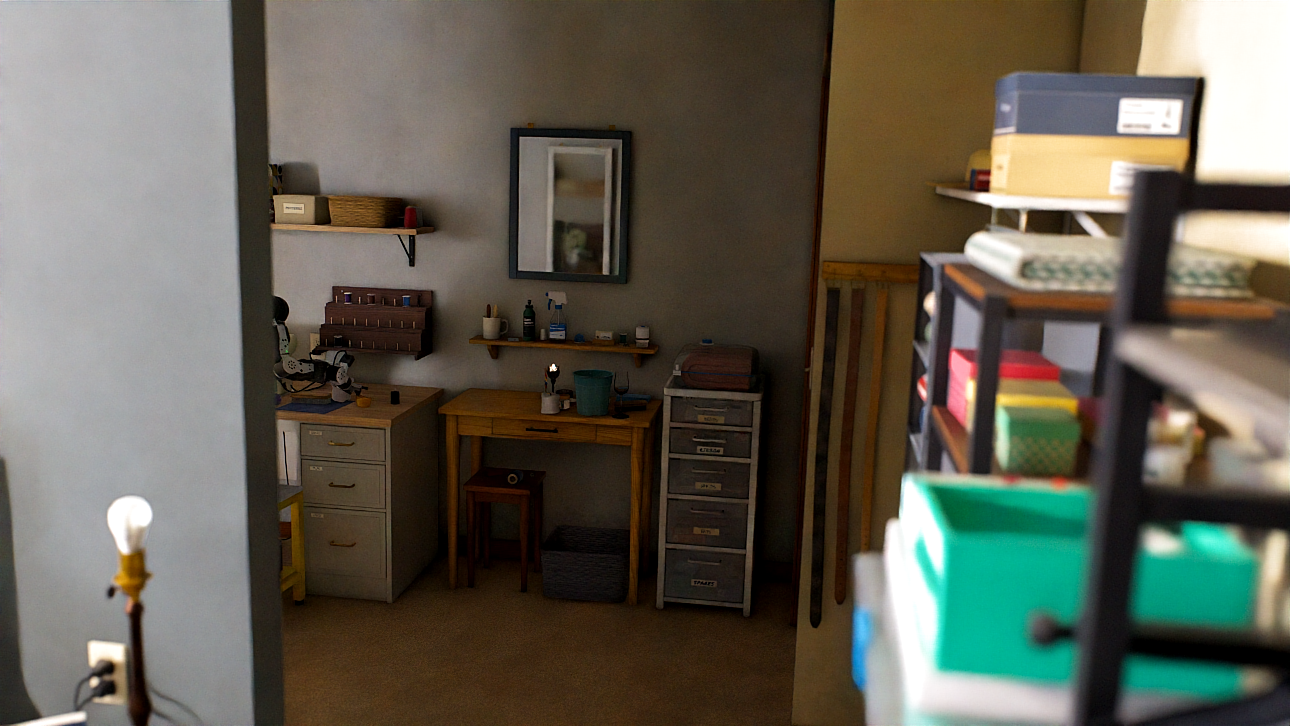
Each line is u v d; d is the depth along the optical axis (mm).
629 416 4308
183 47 1776
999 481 1267
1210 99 1923
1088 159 1989
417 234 4458
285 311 3975
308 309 4806
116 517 1746
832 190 3039
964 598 893
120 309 1871
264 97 1881
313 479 4291
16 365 1918
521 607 4340
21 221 1870
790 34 4316
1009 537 1046
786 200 4427
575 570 4410
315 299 4793
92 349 1891
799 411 4566
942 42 2932
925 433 2106
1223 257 1501
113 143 1821
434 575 4641
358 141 4644
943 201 3001
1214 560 865
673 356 4604
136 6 1775
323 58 4605
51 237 1867
